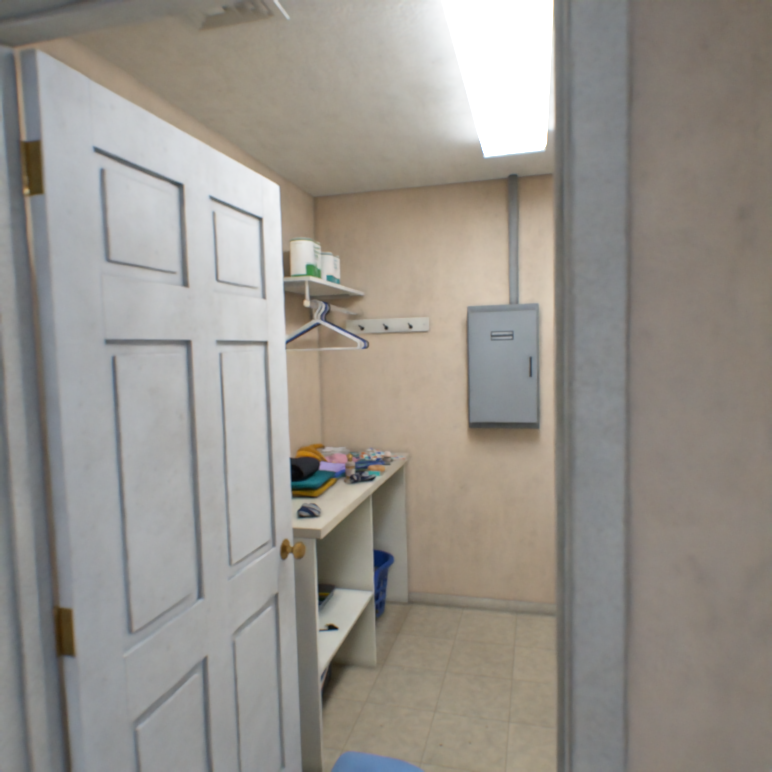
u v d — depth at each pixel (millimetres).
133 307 1150
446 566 3389
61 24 859
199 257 1362
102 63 1753
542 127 2224
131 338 1144
